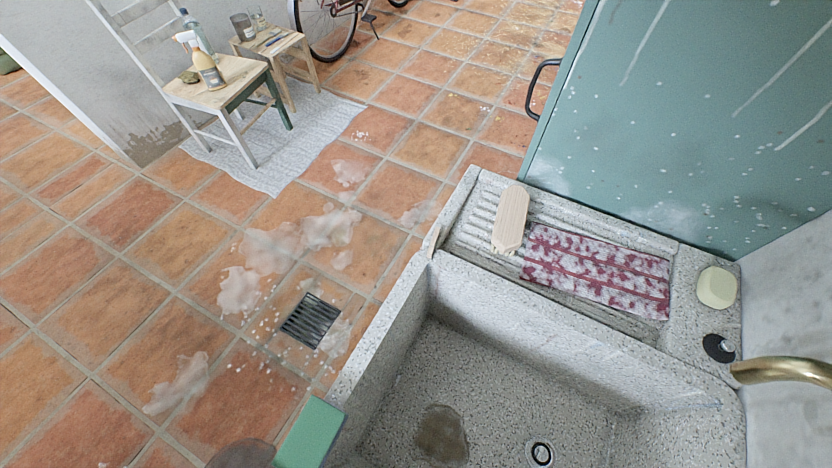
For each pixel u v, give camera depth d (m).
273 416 1.246
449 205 0.742
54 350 1.375
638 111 0.557
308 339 1.403
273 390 1.295
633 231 0.706
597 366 0.650
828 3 0.373
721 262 0.666
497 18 2.991
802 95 0.442
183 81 1.644
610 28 0.488
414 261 0.662
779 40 0.414
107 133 1.723
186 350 1.376
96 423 1.230
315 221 1.742
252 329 1.426
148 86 1.802
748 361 0.313
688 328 0.591
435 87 2.405
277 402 1.272
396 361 0.777
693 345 0.575
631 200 0.699
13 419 1.237
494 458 0.727
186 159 1.991
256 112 2.237
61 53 1.455
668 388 0.580
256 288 1.531
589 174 0.700
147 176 1.914
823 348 0.451
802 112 0.456
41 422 1.233
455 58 2.623
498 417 0.771
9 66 2.450
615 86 0.545
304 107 2.268
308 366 1.344
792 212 0.561
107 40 1.574
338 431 0.482
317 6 2.611
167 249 1.645
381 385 0.728
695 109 0.515
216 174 1.926
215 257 1.620
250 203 1.806
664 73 0.499
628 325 0.627
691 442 0.544
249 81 1.682
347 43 2.614
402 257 1.625
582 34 0.513
